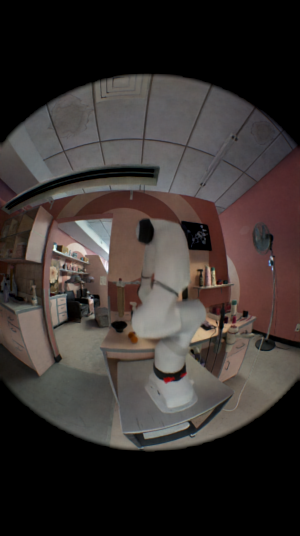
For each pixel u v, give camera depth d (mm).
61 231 2591
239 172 1087
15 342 358
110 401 422
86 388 512
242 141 491
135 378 298
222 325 555
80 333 1797
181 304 307
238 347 597
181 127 614
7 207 568
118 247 1105
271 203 960
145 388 238
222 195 1830
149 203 1234
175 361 240
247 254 1760
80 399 327
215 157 964
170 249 292
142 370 356
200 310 300
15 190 652
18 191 719
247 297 1680
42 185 649
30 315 642
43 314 862
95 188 1735
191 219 1262
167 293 273
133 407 138
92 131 583
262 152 452
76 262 3393
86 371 794
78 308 2384
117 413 282
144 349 522
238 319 713
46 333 809
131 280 1066
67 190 827
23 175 529
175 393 170
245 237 1786
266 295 1207
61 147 637
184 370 243
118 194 1215
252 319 627
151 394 203
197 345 563
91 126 499
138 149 1019
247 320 640
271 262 1003
